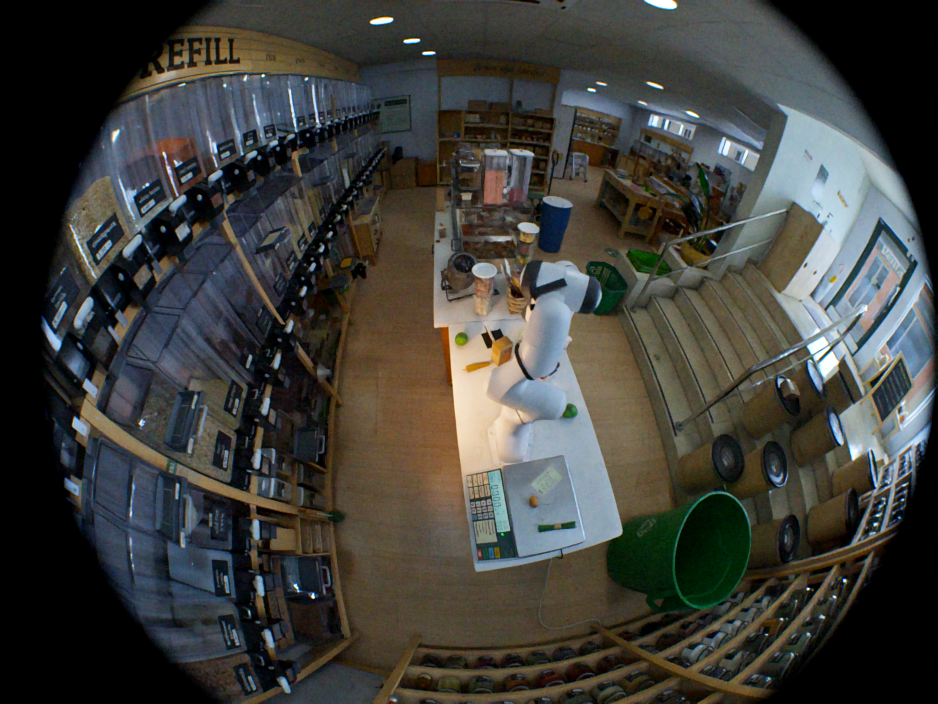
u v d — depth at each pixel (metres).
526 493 0.772
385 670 0.713
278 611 0.598
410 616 1.032
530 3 0.708
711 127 3.303
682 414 1.806
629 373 2.257
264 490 0.825
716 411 1.624
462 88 3.459
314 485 1.246
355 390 1.994
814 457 0.780
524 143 4.412
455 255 1.315
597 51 1.571
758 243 1.656
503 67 3.068
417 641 0.868
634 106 5.899
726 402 1.658
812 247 1.108
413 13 0.874
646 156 6.010
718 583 0.648
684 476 1.399
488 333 1.250
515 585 1.218
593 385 2.161
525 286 0.652
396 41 1.567
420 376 2.123
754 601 0.454
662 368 2.089
